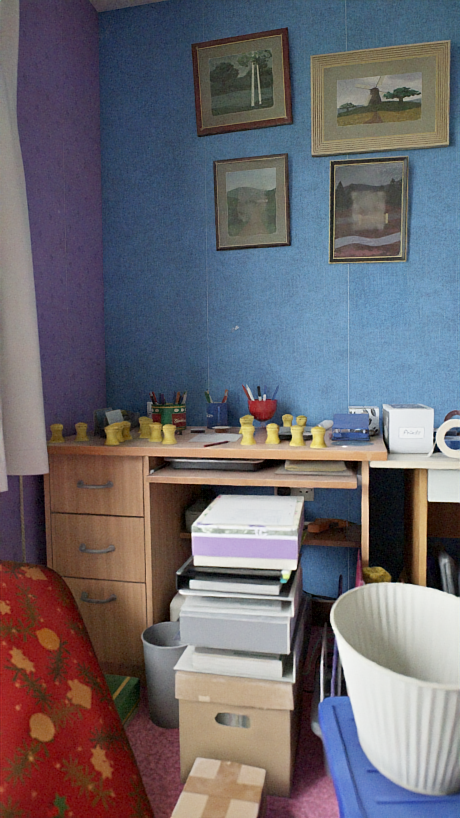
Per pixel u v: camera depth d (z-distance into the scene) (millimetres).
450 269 1997
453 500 1477
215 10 2123
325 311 2103
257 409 2039
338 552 2148
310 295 2112
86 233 2148
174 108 2183
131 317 2275
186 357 2234
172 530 1887
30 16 1765
